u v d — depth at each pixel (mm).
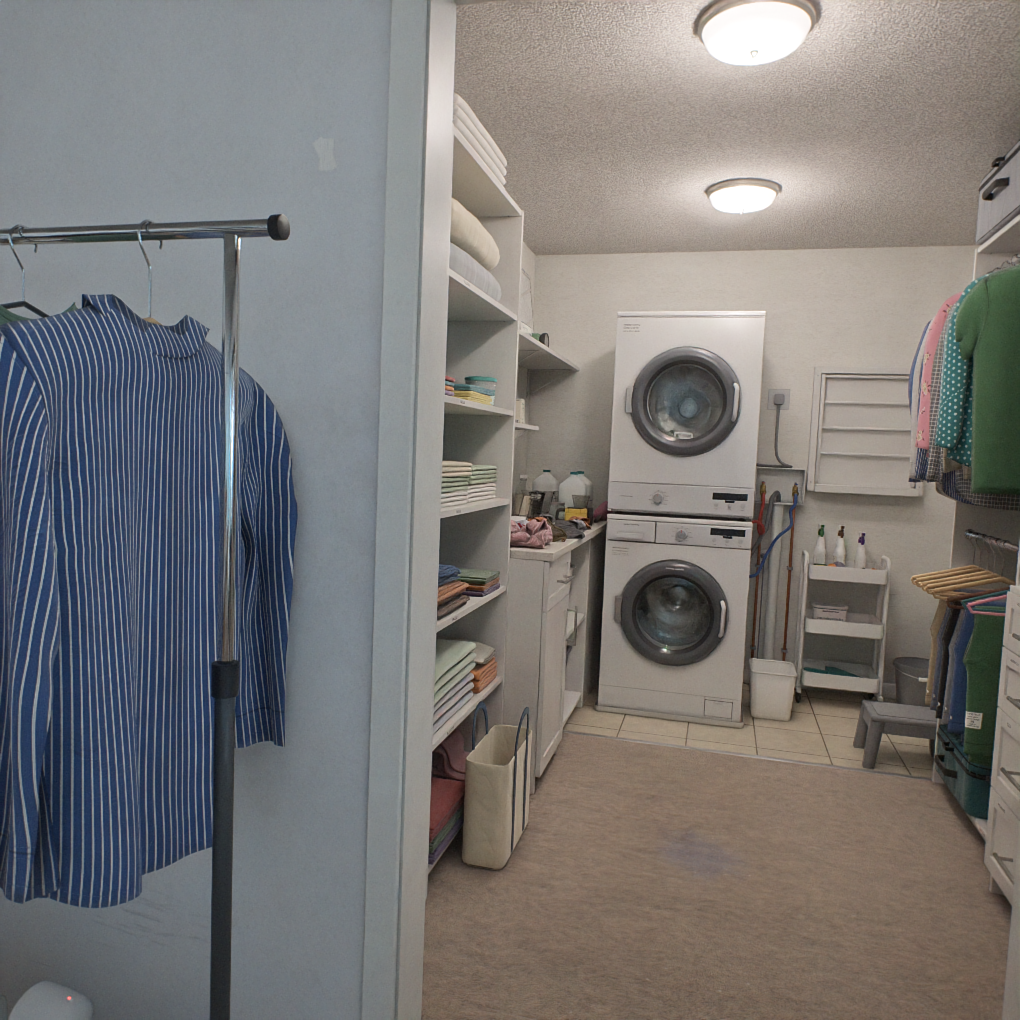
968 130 2773
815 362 4428
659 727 3798
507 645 2996
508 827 2475
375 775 1357
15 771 872
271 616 1358
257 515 1351
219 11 1362
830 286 4386
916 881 2484
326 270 1340
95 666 975
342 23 1307
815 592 4499
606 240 4393
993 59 2287
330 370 1349
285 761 1415
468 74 2510
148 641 1090
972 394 2484
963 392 2548
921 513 4335
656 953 2072
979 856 2661
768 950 2104
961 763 2854
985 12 2053
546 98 2657
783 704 3948
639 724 3829
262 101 1352
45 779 966
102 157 1439
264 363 1380
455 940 2092
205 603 1174
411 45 1266
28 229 1117
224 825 1091
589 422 4771
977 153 2972
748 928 2199
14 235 1122
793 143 2949
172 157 1402
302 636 1392
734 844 2675
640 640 3903
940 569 4327
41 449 868
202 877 1474
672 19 2146
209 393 1168
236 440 1064
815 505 4472
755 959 2063
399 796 1350
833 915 2279
